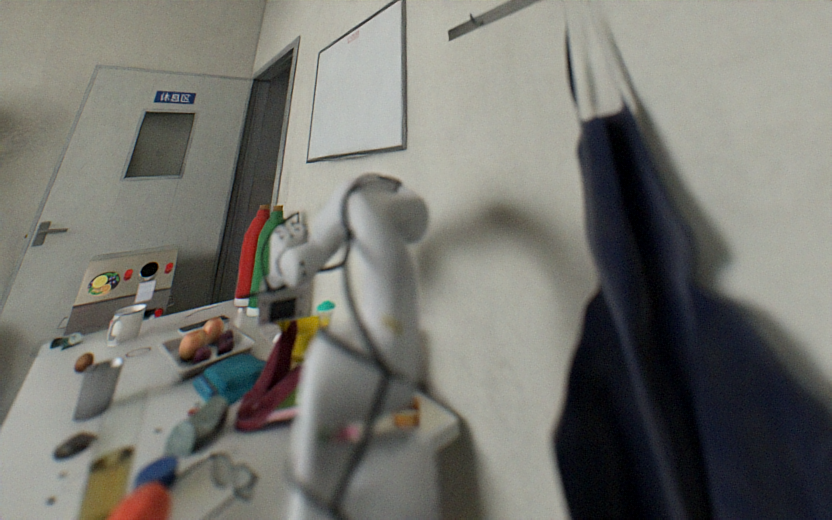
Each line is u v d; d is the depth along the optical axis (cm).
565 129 75.6
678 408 49.4
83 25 270.1
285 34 276.0
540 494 62.1
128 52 281.4
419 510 38.3
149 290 196.8
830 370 42.0
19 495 62.4
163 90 272.7
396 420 74.2
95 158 237.0
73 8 270.0
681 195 57.2
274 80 345.2
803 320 44.4
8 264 208.9
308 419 40.8
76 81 256.2
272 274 83.4
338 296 127.0
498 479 68.2
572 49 79.0
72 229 219.3
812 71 49.3
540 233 74.1
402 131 119.1
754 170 51.3
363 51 158.5
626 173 62.4
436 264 94.4
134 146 250.6
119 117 251.9
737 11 57.6
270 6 347.3
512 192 81.8
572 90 71.6
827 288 43.6
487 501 68.8
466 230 89.5
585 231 65.0
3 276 206.3
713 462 42.8
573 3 81.8
